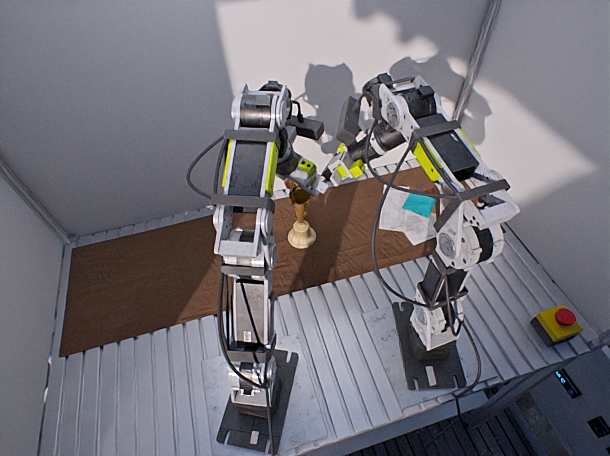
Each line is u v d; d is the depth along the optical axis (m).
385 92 0.648
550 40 0.836
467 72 1.097
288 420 0.797
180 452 0.776
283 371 0.850
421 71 1.050
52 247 1.049
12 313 0.815
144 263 1.067
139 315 0.968
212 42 0.832
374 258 0.597
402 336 0.894
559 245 0.954
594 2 0.726
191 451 0.777
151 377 0.872
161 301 0.991
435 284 0.686
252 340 0.695
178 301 0.990
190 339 0.926
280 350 0.880
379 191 1.217
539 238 1.014
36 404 0.818
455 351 0.869
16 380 0.775
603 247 0.836
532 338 0.907
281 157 0.714
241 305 0.674
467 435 1.600
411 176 1.256
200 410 0.825
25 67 0.764
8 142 0.865
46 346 0.906
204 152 0.703
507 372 0.859
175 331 0.940
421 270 1.036
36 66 0.768
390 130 0.703
